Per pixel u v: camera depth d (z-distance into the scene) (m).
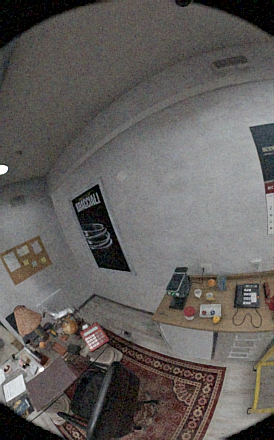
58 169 1.767
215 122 0.675
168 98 0.722
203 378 0.673
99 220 1.607
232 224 0.879
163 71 0.633
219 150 0.746
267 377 0.348
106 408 0.185
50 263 2.023
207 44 0.310
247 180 0.719
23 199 1.710
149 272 1.500
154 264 1.414
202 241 1.053
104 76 0.588
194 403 0.434
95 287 2.517
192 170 0.899
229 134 0.664
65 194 1.863
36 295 1.650
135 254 1.505
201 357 0.879
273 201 0.653
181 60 0.512
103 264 1.940
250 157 0.651
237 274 0.956
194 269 1.183
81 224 1.866
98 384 0.541
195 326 0.706
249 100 0.474
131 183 1.201
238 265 0.944
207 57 0.422
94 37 0.222
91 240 1.868
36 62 0.223
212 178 0.847
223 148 0.726
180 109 0.746
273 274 0.756
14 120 0.556
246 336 0.531
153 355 1.129
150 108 0.819
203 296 0.949
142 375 0.879
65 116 0.889
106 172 1.301
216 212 0.917
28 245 1.726
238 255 0.921
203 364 0.833
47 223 2.100
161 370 0.905
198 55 0.439
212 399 0.415
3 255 1.318
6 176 1.237
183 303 0.923
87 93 0.716
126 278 1.781
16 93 0.345
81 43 0.236
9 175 1.270
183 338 0.860
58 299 1.887
